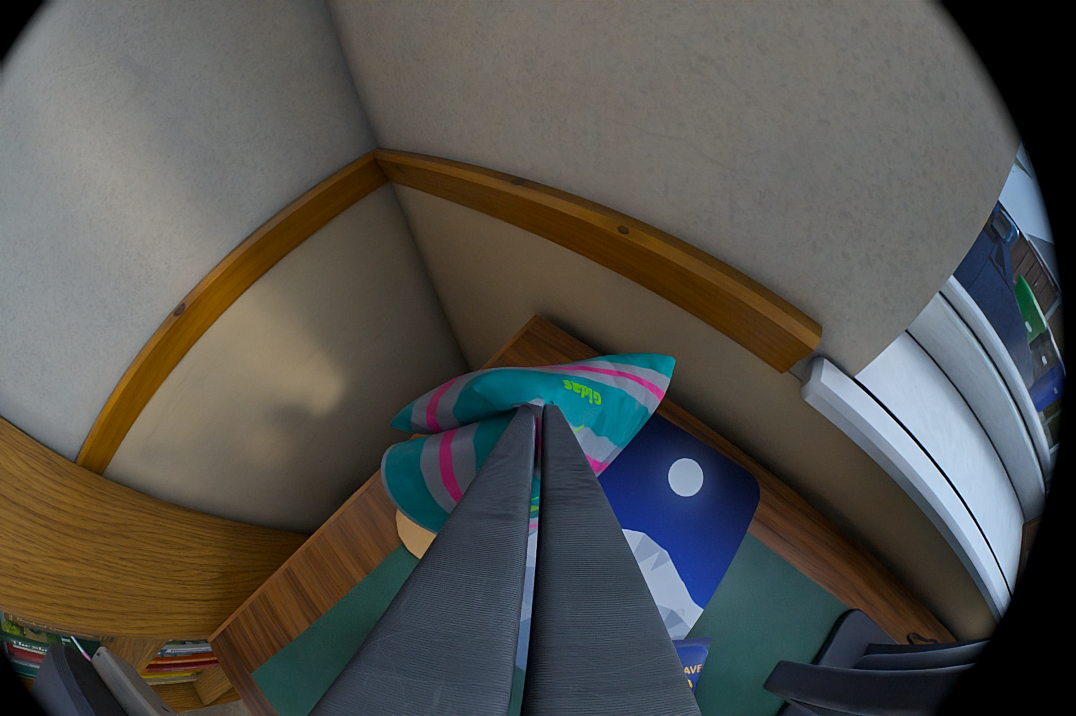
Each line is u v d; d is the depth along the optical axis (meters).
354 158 0.383
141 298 0.243
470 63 0.199
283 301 0.423
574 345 0.365
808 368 0.163
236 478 0.490
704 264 0.188
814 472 0.213
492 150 0.269
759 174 0.125
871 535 0.159
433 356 0.788
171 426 0.341
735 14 0.065
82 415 0.199
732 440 0.297
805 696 0.050
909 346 0.129
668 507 0.253
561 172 0.237
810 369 0.158
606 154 0.195
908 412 0.107
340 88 0.300
